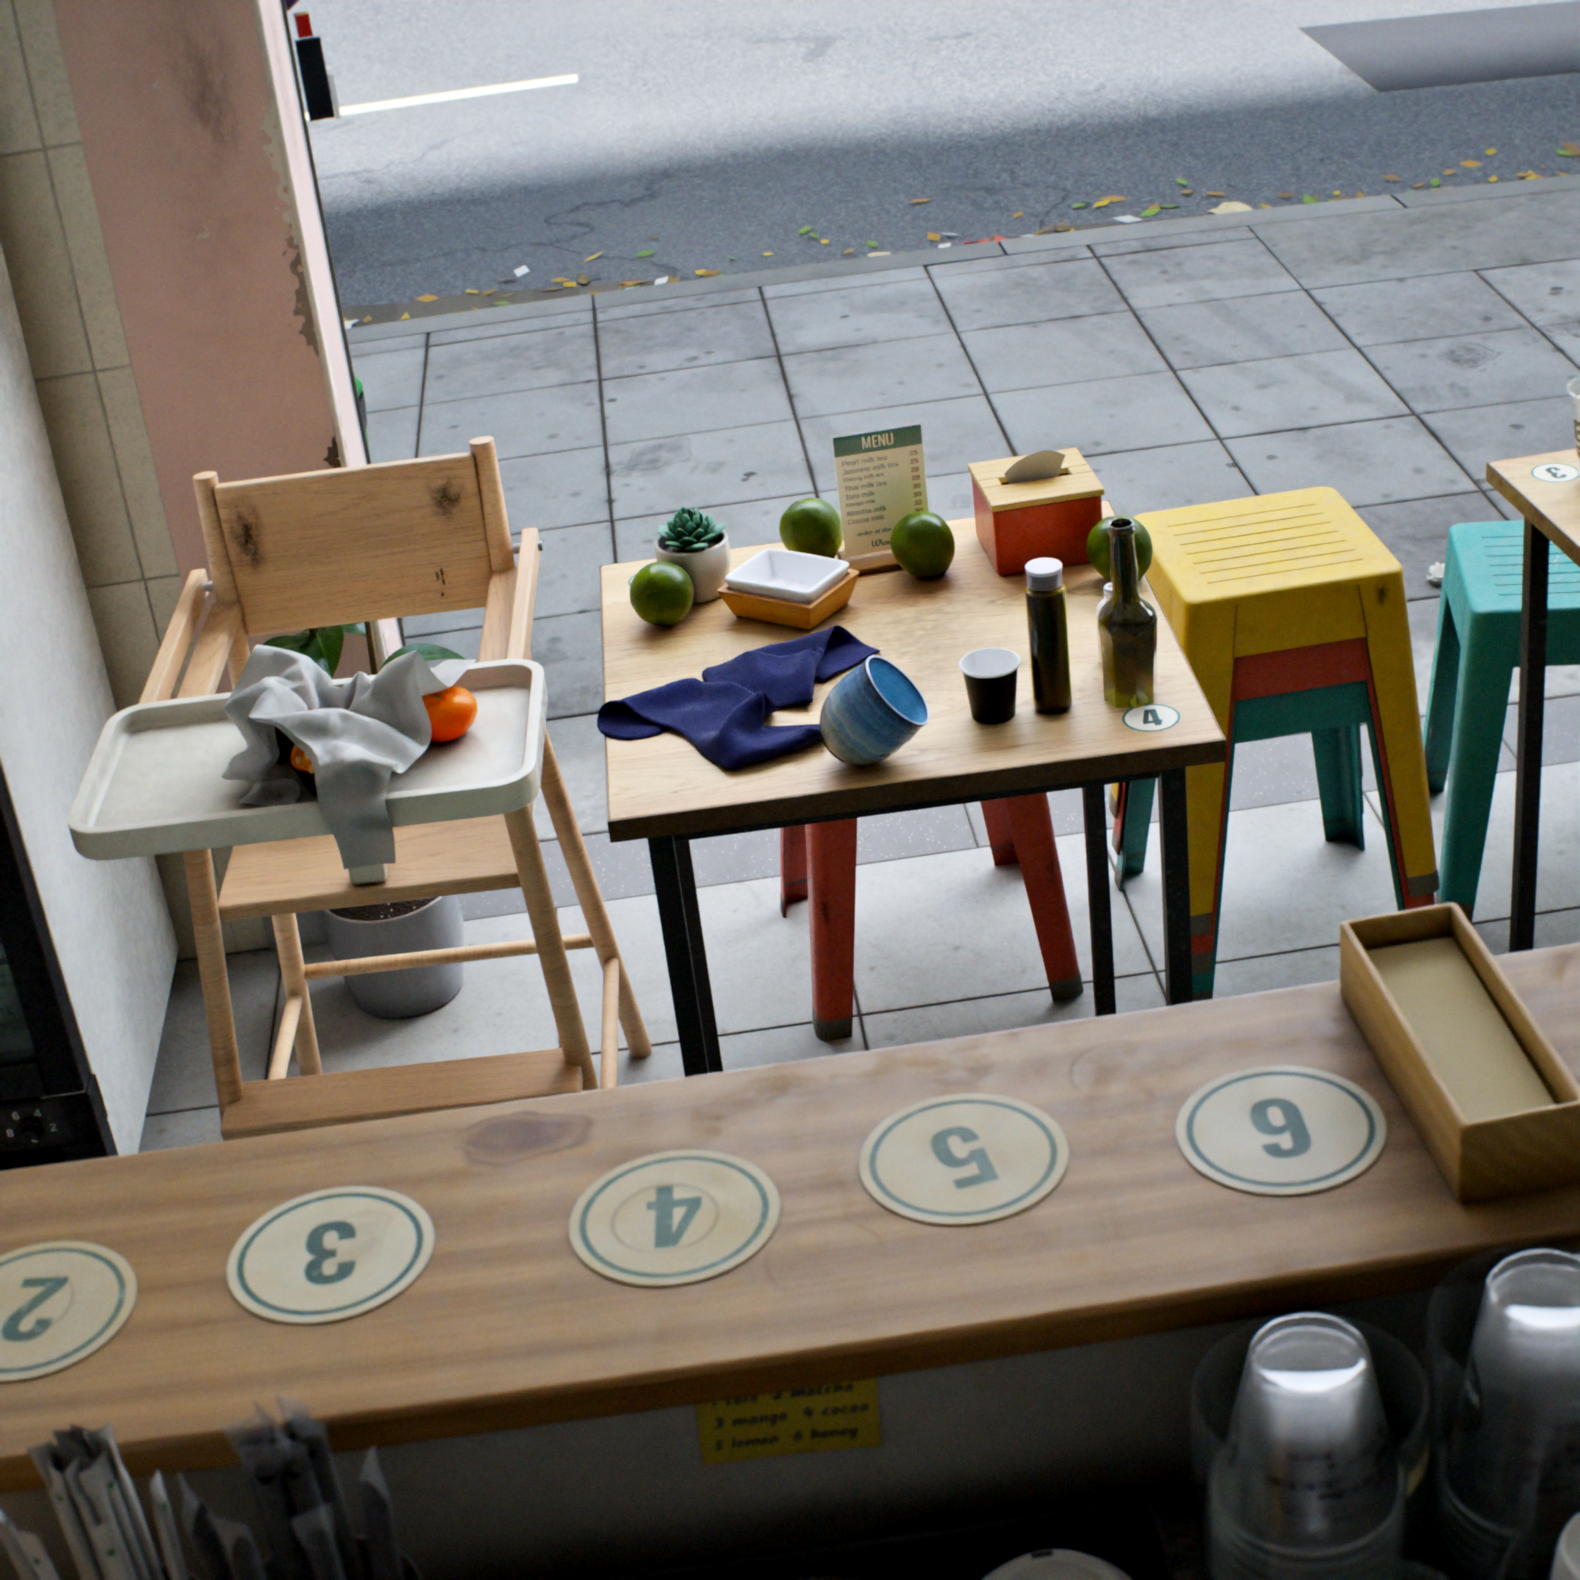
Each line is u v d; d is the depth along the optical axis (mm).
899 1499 1361
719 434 5264
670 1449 1327
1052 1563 1271
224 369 3266
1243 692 3135
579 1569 1363
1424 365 5218
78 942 3055
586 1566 1362
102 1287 1340
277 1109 2786
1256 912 3504
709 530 2834
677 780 2508
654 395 5507
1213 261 5916
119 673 3456
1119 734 2496
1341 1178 1315
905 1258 1299
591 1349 1263
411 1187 1393
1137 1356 1329
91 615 3359
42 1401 1265
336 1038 3468
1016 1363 1322
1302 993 1465
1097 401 5211
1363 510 4619
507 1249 1338
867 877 3691
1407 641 3136
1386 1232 1275
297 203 3174
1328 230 6044
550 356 5801
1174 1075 1410
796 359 5611
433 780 2466
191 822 2403
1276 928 3465
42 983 2915
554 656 4432
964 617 2757
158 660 2737
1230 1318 1262
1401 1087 1360
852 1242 1315
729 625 2800
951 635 2722
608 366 5698
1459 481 4690
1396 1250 1263
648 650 2767
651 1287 1300
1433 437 4885
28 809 2910
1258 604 3085
